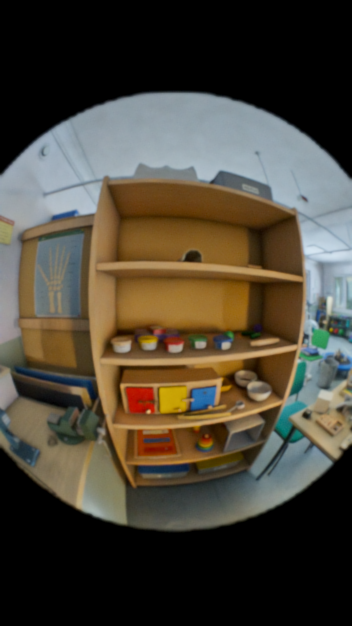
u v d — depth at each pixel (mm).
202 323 937
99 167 1292
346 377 1622
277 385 770
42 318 809
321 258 4273
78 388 620
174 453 711
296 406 983
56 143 506
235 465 816
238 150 1016
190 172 617
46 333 823
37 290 783
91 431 373
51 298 805
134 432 869
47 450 272
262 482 594
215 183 655
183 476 765
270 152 878
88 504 148
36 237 738
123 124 655
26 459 155
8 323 662
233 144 936
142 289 875
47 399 545
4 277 602
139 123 681
